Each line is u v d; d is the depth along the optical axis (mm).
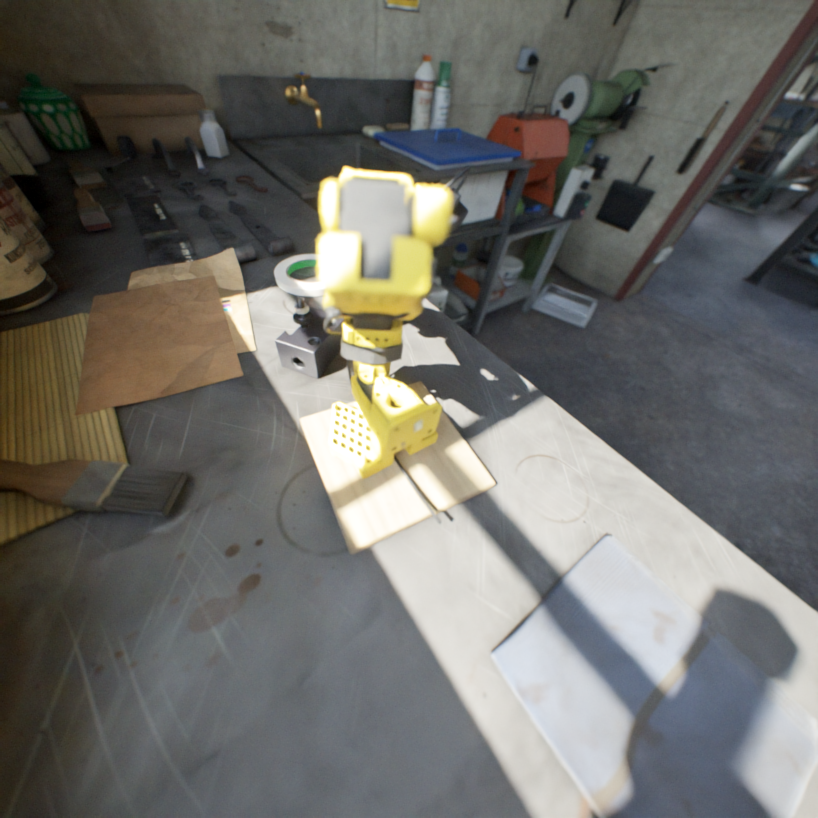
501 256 1574
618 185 2011
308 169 1193
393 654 225
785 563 1191
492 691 216
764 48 1436
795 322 2325
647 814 175
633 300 2360
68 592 235
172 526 269
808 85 4927
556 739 197
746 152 4267
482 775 192
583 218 2303
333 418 318
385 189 141
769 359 2009
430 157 1070
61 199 665
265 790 182
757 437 1583
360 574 256
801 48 1398
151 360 385
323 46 1115
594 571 265
